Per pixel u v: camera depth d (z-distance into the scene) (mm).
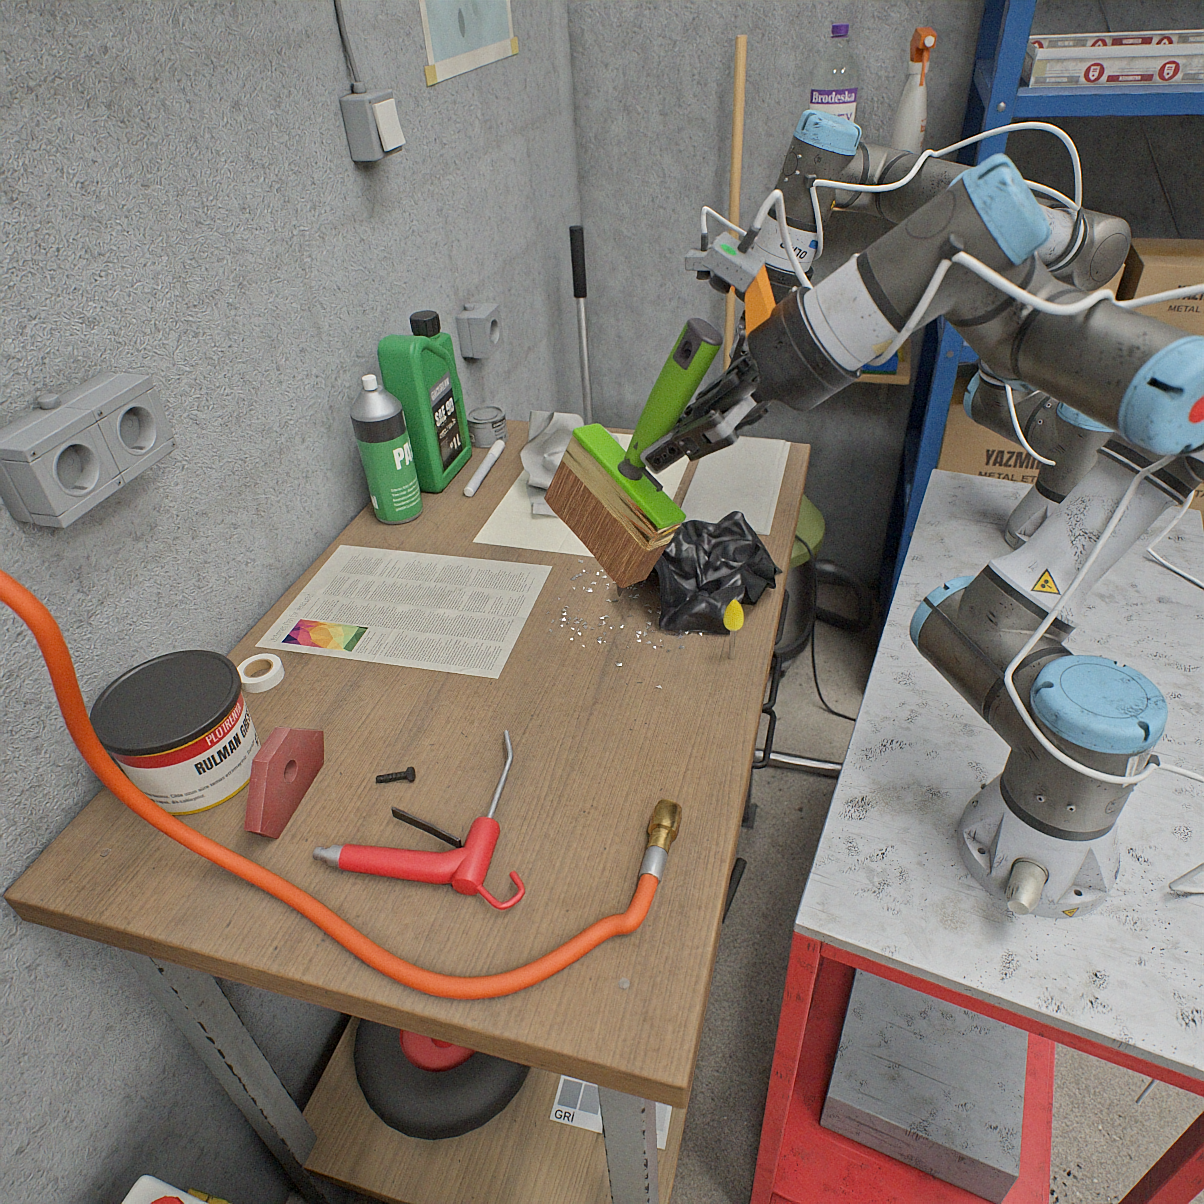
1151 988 663
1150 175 1622
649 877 681
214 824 773
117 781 666
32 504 682
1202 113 1197
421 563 1086
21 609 536
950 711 907
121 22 739
